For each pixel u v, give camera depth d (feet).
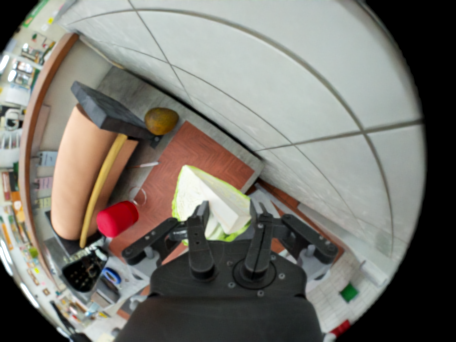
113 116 0.649
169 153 1.210
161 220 1.229
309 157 0.424
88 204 0.970
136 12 0.212
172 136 1.208
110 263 1.393
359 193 0.248
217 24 0.181
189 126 1.182
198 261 0.171
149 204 1.246
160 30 0.283
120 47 0.605
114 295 1.328
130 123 0.814
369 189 0.184
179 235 0.334
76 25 0.367
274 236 0.292
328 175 0.390
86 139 0.720
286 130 0.405
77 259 0.764
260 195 3.209
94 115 0.596
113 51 0.781
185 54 0.371
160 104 1.227
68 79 0.901
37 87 0.530
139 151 1.261
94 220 1.134
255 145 0.915
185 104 1.301
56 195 0.730
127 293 1.385
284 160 0.708
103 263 1.228
